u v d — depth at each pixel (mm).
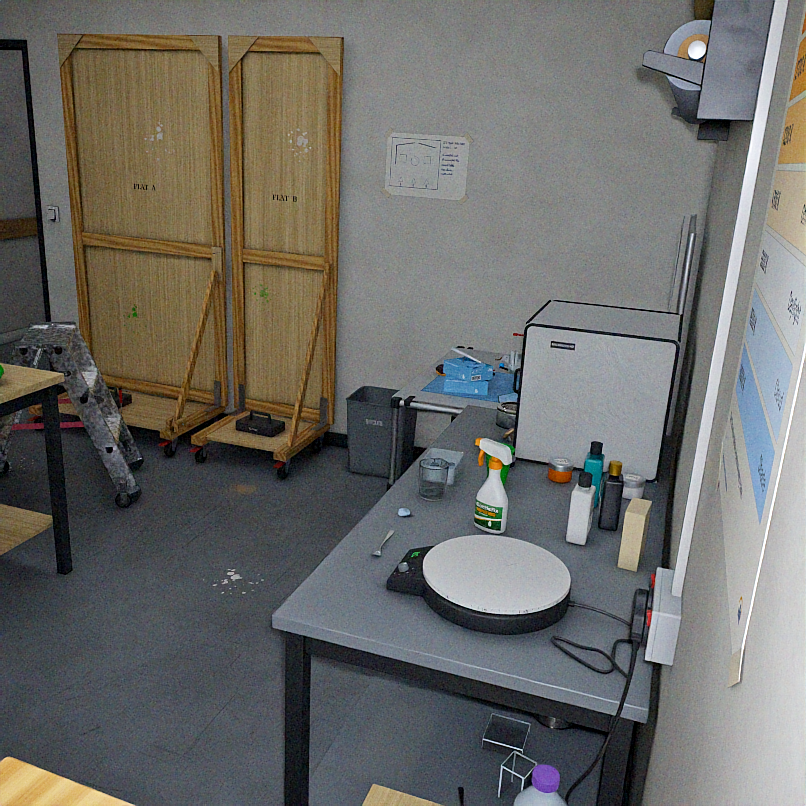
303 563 3298
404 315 4221
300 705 1655
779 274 641
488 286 4030
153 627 2822
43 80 4548
